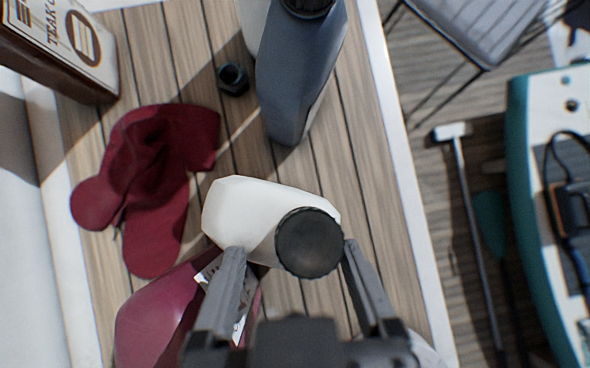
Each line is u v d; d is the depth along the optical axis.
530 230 1.054
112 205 0.327
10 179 0.311
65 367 0.331
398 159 0.367
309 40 0.158
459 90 0.991
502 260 1.261
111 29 0.352
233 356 0.078
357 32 0.367
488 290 1.240
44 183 0.344
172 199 0.341
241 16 0.282
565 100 1.071
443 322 0.359
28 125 0.349
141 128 0.312
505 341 1.272
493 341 1.269
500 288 1.283
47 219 0.342
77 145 0.343
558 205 0.993
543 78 1.071
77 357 0.336
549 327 1.070
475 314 1.272
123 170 0.334
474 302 1.274
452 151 1.304
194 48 0.355
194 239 0.344
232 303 0.113
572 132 1.051
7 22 0.205
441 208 1.288
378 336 0.094
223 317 0.101
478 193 1.285
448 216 1.288
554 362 1.159
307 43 0.159
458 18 0.820
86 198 0.337
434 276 0.362
